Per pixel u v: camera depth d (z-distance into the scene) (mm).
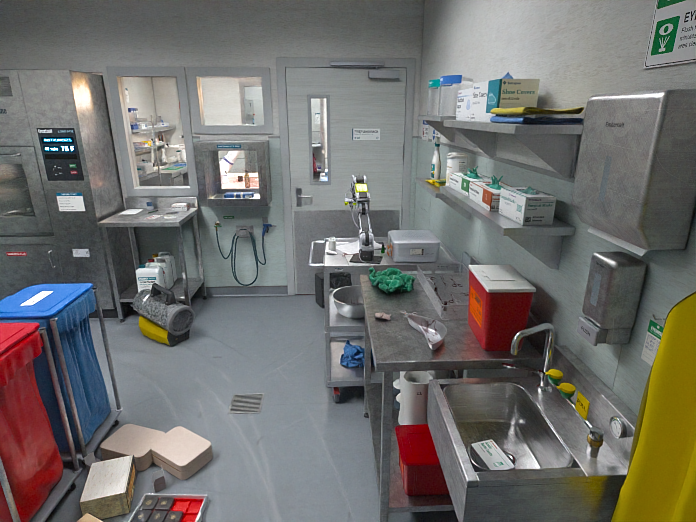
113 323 3839
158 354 3348
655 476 1013
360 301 2988
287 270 4352
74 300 2156
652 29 1087
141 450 2273
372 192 4154
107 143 3808
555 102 1570
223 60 3737
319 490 2146
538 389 1478
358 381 2732
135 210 3969
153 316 3419
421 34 3754
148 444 2314
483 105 1743
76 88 3354
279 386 2960
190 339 3571
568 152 1447
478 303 1663
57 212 3586
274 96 3849
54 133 3390
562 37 1516
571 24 1459
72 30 3608
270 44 3717
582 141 1173
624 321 1158
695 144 918
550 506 1151
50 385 2131
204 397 2844
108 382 3000
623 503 1089
